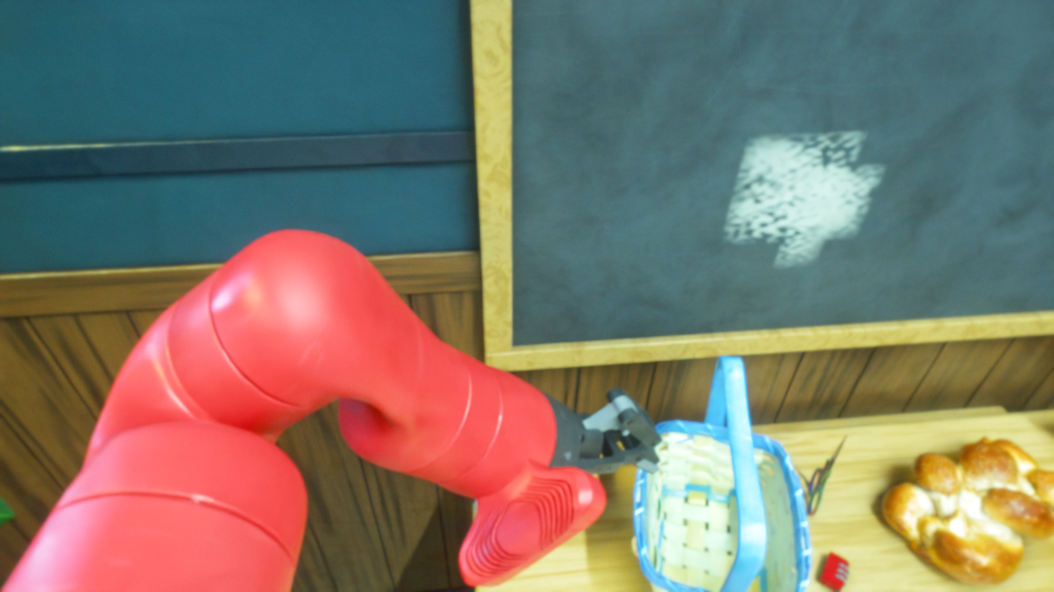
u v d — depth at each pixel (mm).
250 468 177
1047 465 768
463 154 536
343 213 568
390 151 527
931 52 514
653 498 656
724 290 663
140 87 478
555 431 356
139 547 149
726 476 687
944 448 786
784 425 844
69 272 573
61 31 448
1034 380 841
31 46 452
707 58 497
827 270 659
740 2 472
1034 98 551
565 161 544
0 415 686
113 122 493
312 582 994
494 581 324
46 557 148
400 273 610
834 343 721
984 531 646
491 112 497
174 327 230
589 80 499
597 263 621
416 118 517
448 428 290
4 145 496
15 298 583
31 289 578
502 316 641
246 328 212
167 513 157
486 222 564
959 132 566
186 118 497
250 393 222
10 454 727
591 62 490
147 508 157
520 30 468
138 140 505
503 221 566
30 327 611
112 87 476
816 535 692
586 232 595
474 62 471
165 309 614
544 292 639
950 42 510
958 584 651
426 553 972
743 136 546
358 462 805
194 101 489
